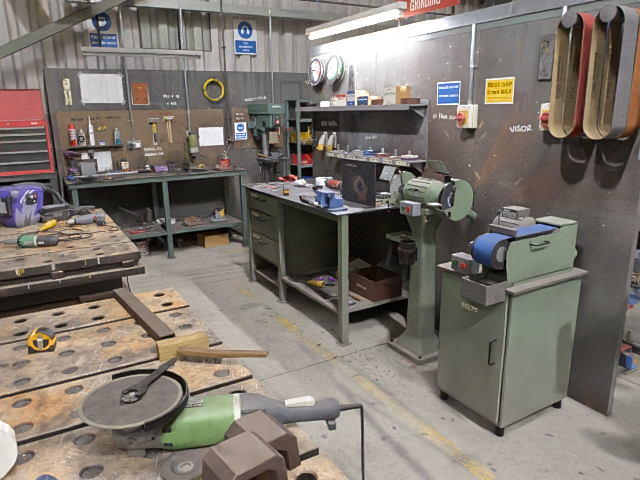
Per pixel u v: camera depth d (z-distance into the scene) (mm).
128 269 2745
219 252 5677
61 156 5280
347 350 3314
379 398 2756
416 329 3194
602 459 2237
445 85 3174
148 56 5372
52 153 5372
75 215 3786
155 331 1647
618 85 2054
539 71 2579
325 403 1189
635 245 2329
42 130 4844
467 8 7852
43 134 4837
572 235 2379
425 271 3092
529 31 2610
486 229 3056
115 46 5486
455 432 2452
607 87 2235
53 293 2680
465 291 2263
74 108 5246
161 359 1524
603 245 2431
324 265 4354
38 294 2644
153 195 5768
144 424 998
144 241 5588
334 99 4109
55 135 5211
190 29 5884
